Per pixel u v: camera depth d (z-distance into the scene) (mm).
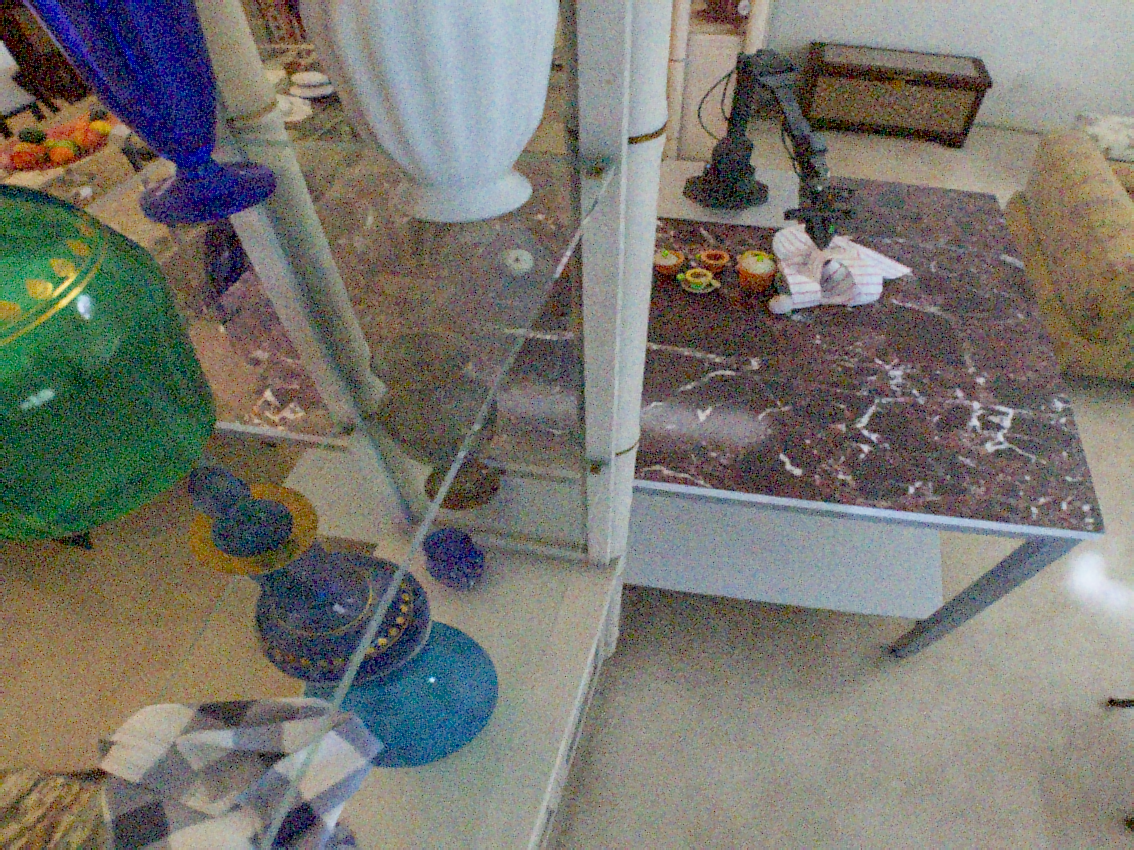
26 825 1131
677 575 1756
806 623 1881
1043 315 2501
